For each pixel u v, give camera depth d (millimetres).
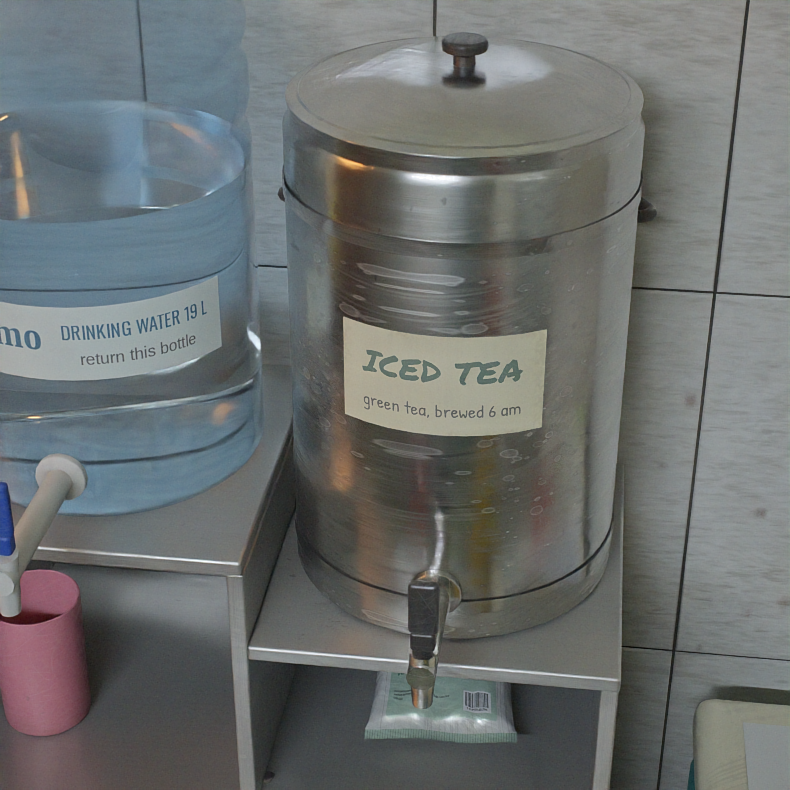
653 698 1609
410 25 1293
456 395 1114
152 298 1143
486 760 1356
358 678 1449
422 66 1123
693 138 1309
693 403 1433
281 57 1321
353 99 1088
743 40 1265
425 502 1163
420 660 1106
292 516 1377
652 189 1336
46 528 1143
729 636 1557
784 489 1465
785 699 1587
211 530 1219
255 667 1263
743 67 1274
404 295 1083
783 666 1567
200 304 1172
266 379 1425
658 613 1555
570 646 1223
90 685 1439
